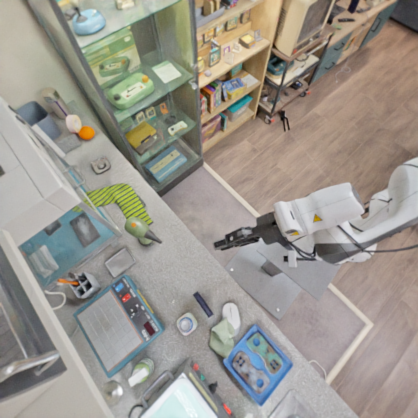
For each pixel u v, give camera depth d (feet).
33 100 3.739
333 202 1.595
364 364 4.861
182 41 4.004
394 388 4.681
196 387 1.944
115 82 4.390
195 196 6.452
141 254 3.016
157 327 2.497
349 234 1.767
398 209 1.744
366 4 7.280
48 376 1.051
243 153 7.018
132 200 3.279
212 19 3.881
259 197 6.434
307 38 5.313
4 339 1.192
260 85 6.356
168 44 4.391
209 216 6.217
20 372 0.941
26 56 3.280
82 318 2.508
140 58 4.394
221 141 7.199
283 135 7.289
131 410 2.351
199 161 6.420
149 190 3.385
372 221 2.271
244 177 6.687
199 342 2.615
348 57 7.959
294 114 7.637
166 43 4.421
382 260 5.731
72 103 4.080
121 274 2.915
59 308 2.758
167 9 3.763
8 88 3.397
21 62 3.289
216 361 2.541
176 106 5.905
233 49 5.130
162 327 2.559
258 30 5.177
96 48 3.529
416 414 4.462
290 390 2.426
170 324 2.689
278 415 2.342
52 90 3.563
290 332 5.113
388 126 7.436
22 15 2.945
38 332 1.196
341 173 6.735
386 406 4.559
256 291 5.414
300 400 2.386
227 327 2.537
